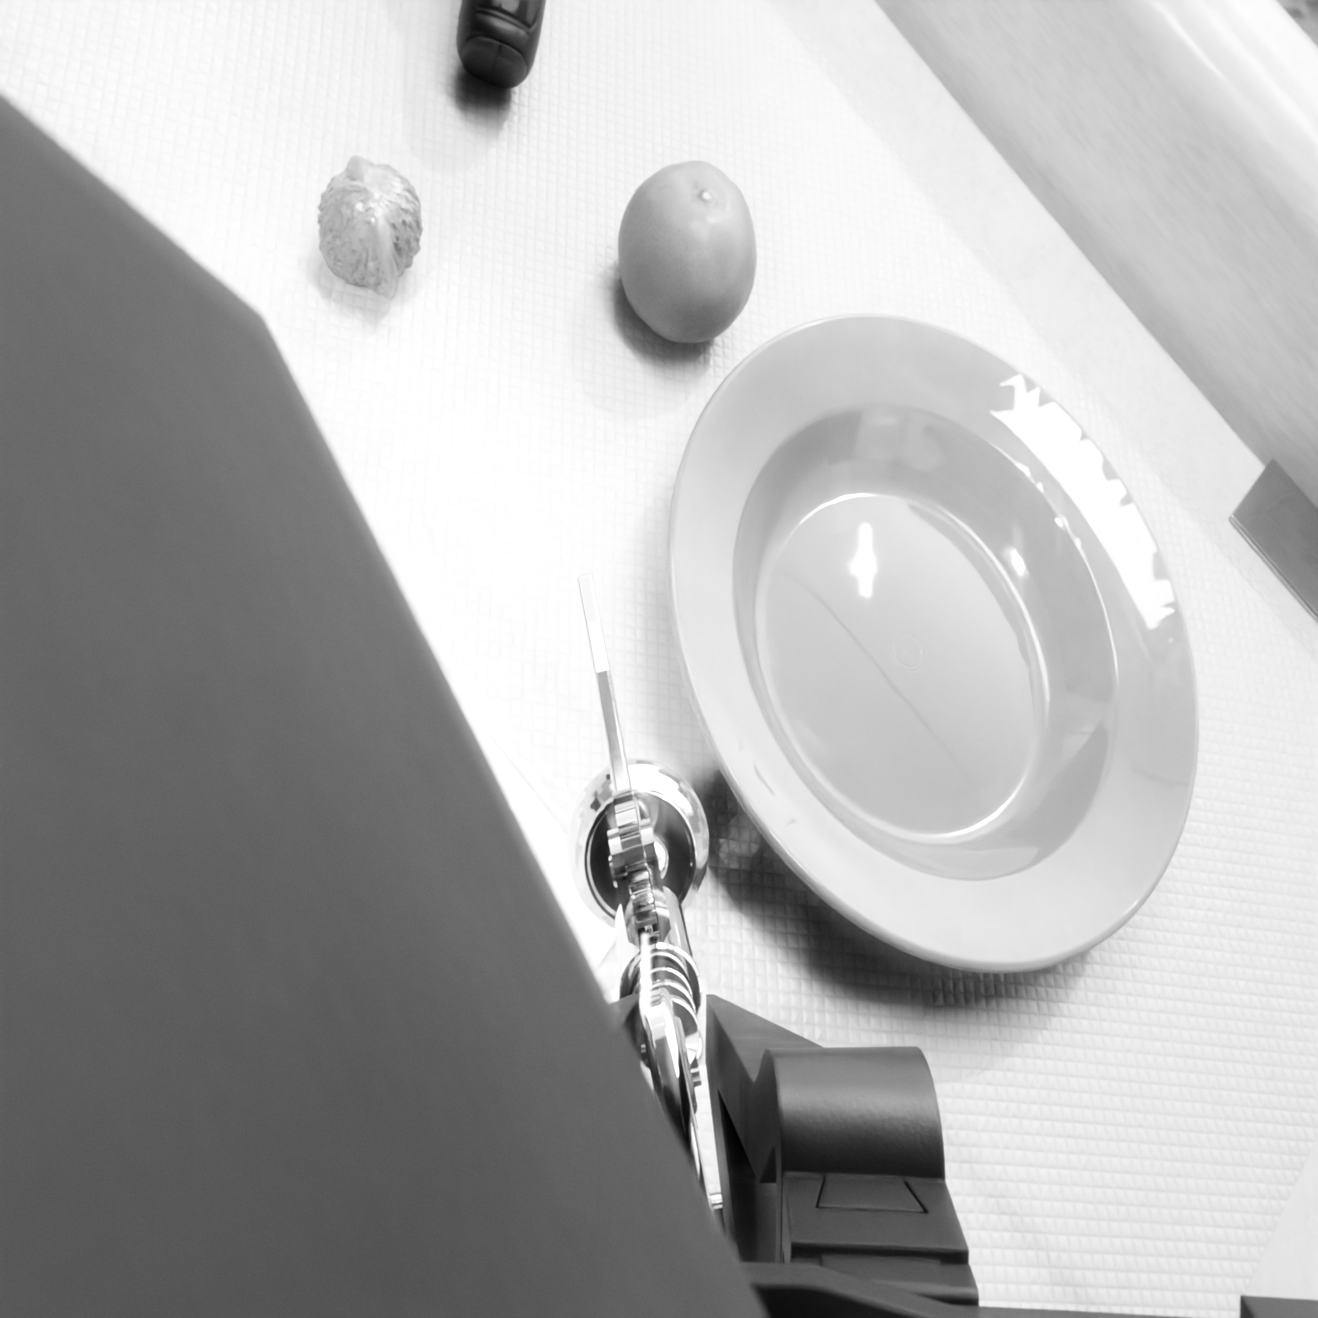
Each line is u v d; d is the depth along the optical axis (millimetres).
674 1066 199
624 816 277
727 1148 200
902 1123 150
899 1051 158
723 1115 204
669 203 508
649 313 524
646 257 510
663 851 285
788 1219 141
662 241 506
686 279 507
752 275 526
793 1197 145
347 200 476
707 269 508
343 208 476
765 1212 191
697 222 505
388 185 480
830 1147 150
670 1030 202
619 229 529
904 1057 157
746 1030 199
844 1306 110
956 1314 111
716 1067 210
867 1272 135
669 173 516
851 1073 154
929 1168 149
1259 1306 133
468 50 533
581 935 440
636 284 519
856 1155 150
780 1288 110
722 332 534
